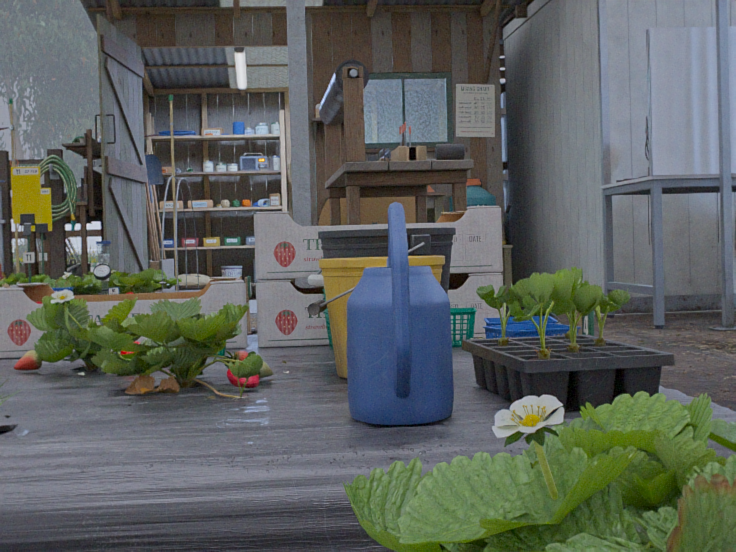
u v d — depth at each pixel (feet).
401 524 1.576
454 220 7.625
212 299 6.416
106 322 5.401
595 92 22.427
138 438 3.465
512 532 1.412
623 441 1.564
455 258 6.535
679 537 1.157
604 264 22.199
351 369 3.669
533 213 27.838
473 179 25.869
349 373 3.695
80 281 13.681
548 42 25.876
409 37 26.544
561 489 1.407
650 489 1.479
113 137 23.026
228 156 33.913
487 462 1.647
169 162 33.735
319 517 3.177
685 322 19.590
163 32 25.945
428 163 12.329
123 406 4.177
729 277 17.813
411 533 1.560
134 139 24.674
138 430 3.658
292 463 3.259
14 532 3.084
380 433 3.444
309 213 11.795
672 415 1.686
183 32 25.994
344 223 16.275
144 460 3.242
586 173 23.232
